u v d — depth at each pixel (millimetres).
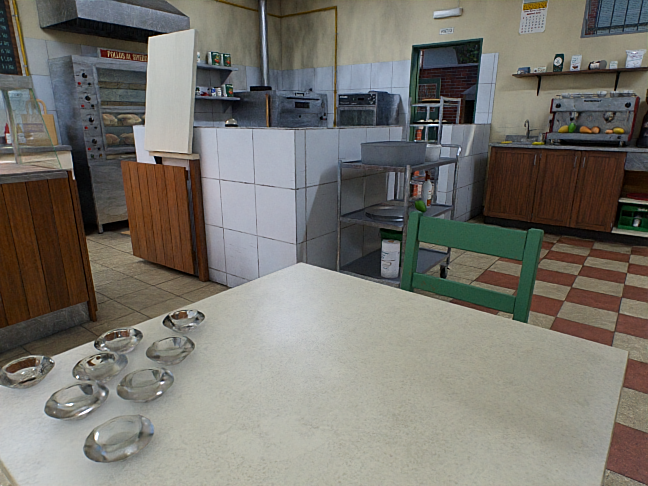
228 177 2765
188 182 3035
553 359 747
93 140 4164
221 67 5545
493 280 3173
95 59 4059
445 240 1265
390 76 5720
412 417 601
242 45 6086
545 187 4372
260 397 643
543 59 4629
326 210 2725
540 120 4780
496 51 4886
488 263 3543
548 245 4052
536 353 766
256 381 682
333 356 754
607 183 4045
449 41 5166
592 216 4181
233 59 6004
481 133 4881
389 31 5590
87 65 4013
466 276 3250
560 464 520
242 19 6006
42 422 589
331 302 975
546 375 700
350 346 787
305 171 2488
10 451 538
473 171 4894
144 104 4955
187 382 679
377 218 2614
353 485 489
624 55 4211
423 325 868
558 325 2485
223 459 526
